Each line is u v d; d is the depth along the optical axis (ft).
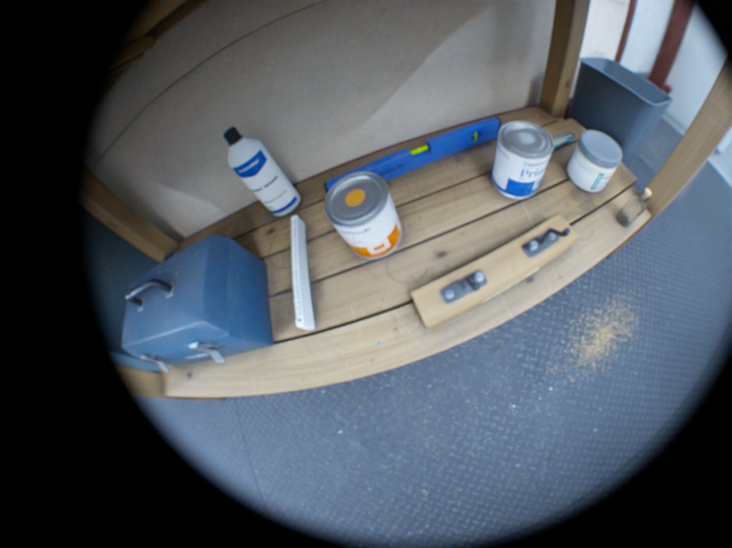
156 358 0.680
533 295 1.101
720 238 1.505
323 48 1.286
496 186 1.532
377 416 1.351
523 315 1.704
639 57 2.578
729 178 1.963
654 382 1.023
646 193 0.984
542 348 1.511
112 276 0.889
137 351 0.585
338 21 1.177
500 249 1.156
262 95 1.339
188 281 0.791
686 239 1.682
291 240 1.361
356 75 1.539
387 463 1.097
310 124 1.695
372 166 1.568
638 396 1.012
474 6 1.352
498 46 1.690
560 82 1.697
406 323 1.111
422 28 1.409
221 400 1.332
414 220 1.475
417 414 1.345
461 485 0.932
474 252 1.298
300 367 0.991
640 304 1.484
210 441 1.011
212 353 0.782
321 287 1.272
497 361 1.522
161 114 0.970
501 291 1.102
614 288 1.647
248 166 1.212
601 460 0.786
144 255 1.382
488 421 1.243
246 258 1.179
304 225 1.547
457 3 1.307
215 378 0.905
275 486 0.858
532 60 1.889
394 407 1.392
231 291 0.923
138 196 1.222
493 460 1.034
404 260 1.324
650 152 2.540
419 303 1.049
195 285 0.775
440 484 0.956
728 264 1.281
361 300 1.207
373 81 1.628
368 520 0.740
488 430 1.198
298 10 1.017
